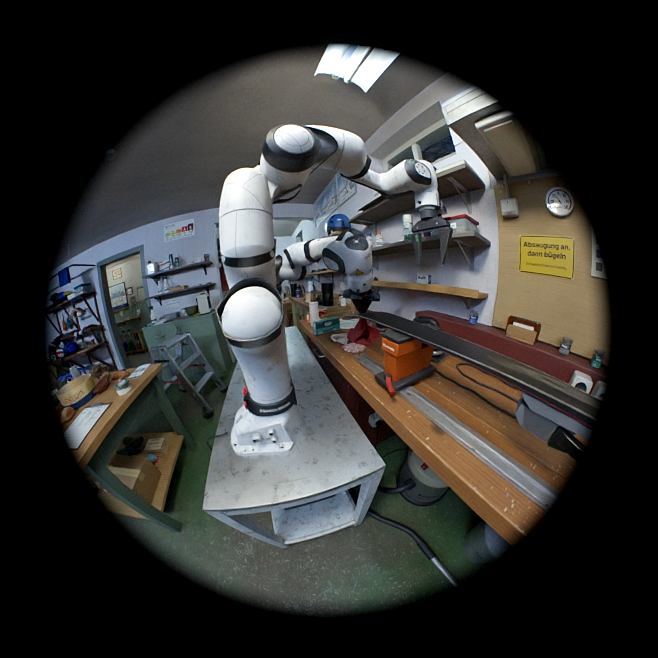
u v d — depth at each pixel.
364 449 0.350
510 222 0.331
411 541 0.392
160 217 1.327
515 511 0.068
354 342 0.713
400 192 0.416
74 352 0.805
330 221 1.282
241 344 0.219
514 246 0.349
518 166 0.172
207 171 0.928
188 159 0.681
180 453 0.845
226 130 0.558
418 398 0.356
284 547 0.402
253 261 0.268
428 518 0.483
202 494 0.605
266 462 0.318
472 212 0.470
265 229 0.257
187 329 1.665
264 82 0.277
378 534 0.467
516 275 0.372
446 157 0.448
